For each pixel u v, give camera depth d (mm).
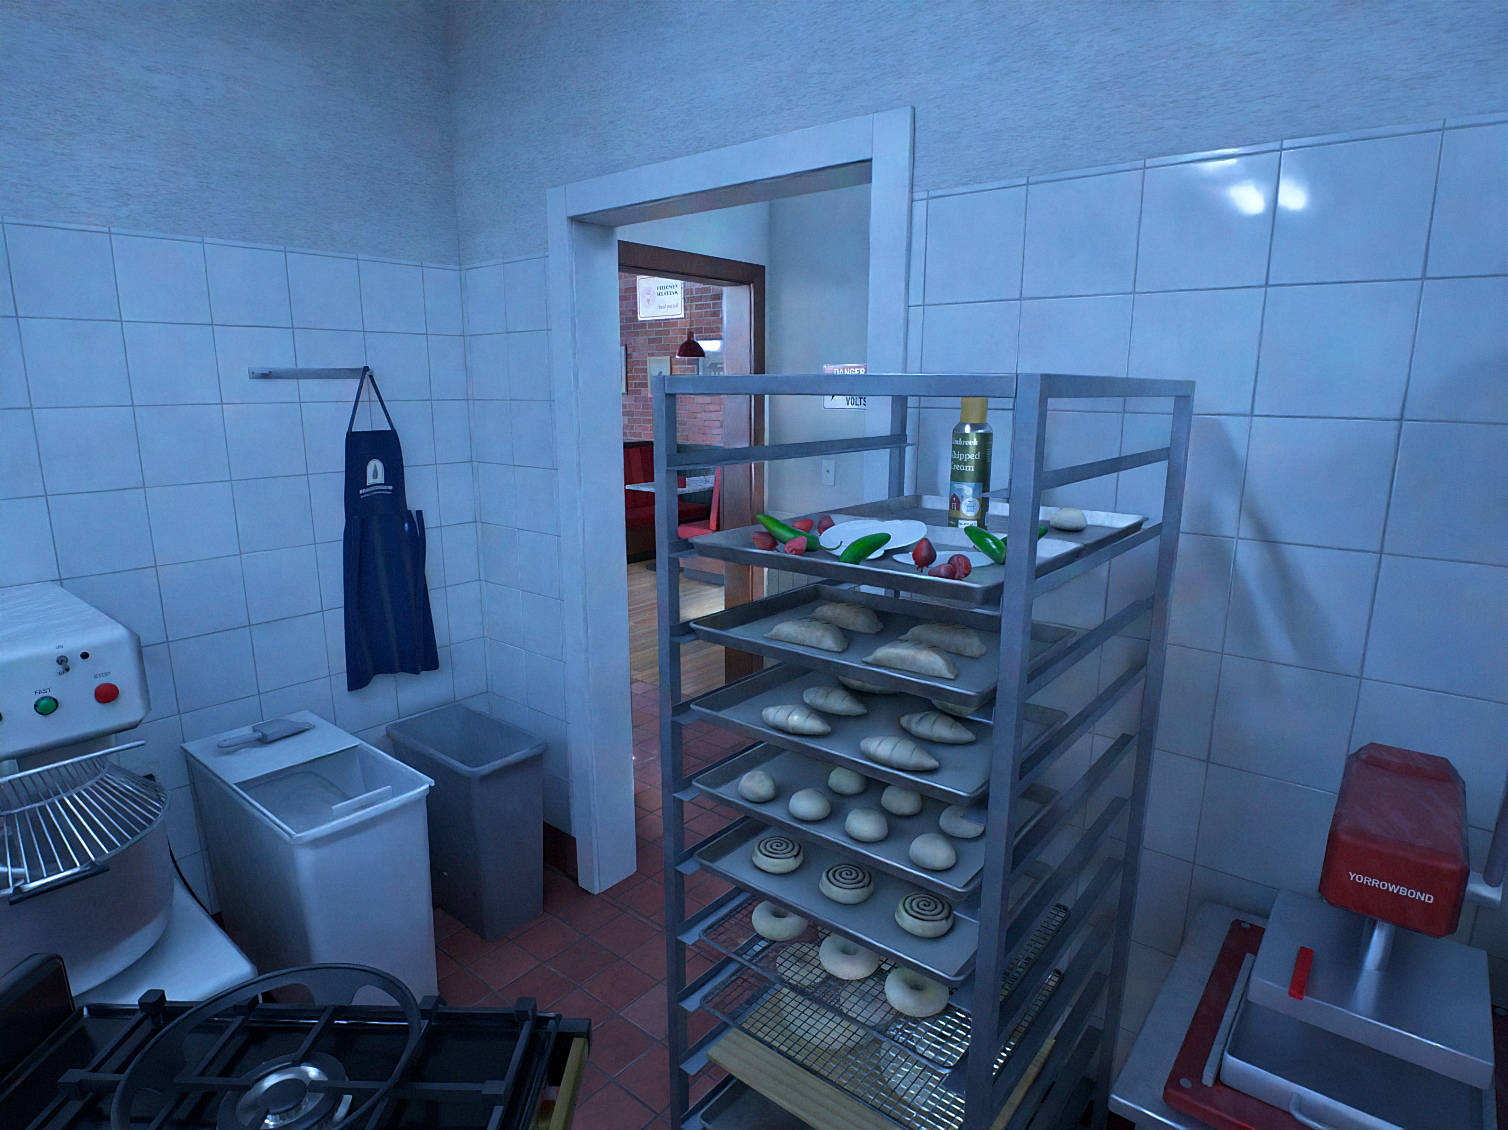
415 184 2505
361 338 2447
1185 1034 1177
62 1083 831
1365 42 1176
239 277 2174
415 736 2693
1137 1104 1060
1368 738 1319
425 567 2711
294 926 1877
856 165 1724
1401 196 1182
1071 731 1207
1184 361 1401
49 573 1946
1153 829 1563
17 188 1800
